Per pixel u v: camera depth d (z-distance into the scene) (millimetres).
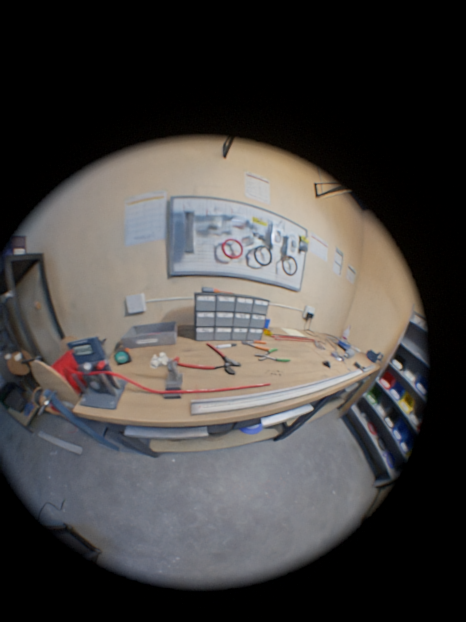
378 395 436
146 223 412
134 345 570
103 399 297
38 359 413
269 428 881
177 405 317
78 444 713
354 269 467
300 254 532
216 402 320
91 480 485
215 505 508
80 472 497
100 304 696
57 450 543
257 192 263
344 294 701
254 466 748
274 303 829
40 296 432
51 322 631
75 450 619
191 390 348
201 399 321
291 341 696
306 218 318
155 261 597
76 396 362
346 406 937
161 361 440
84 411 257
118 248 481
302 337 787
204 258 600
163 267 631
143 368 446
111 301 705
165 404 317
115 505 388
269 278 685
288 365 469
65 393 348
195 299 503
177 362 444
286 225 400
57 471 371
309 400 322
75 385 408
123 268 580
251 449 883
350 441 606
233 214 367
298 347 627
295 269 580
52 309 516
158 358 479
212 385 381
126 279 634
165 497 545
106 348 939
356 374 370
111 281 615
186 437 347
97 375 283
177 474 717
